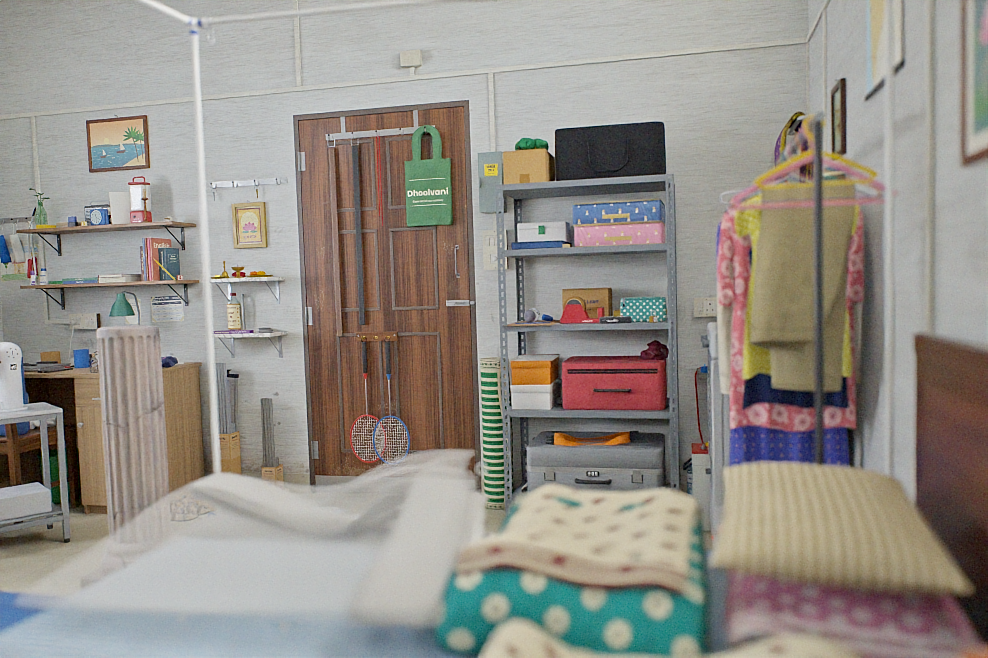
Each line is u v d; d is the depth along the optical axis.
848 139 2.858
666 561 1.409
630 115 3.935
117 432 3.048
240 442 4.565
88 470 4.159
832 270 2.308
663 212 3.657
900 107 2.166
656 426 4.008
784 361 2.409
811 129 2.094
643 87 3.912
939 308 1.860
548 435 3.975
